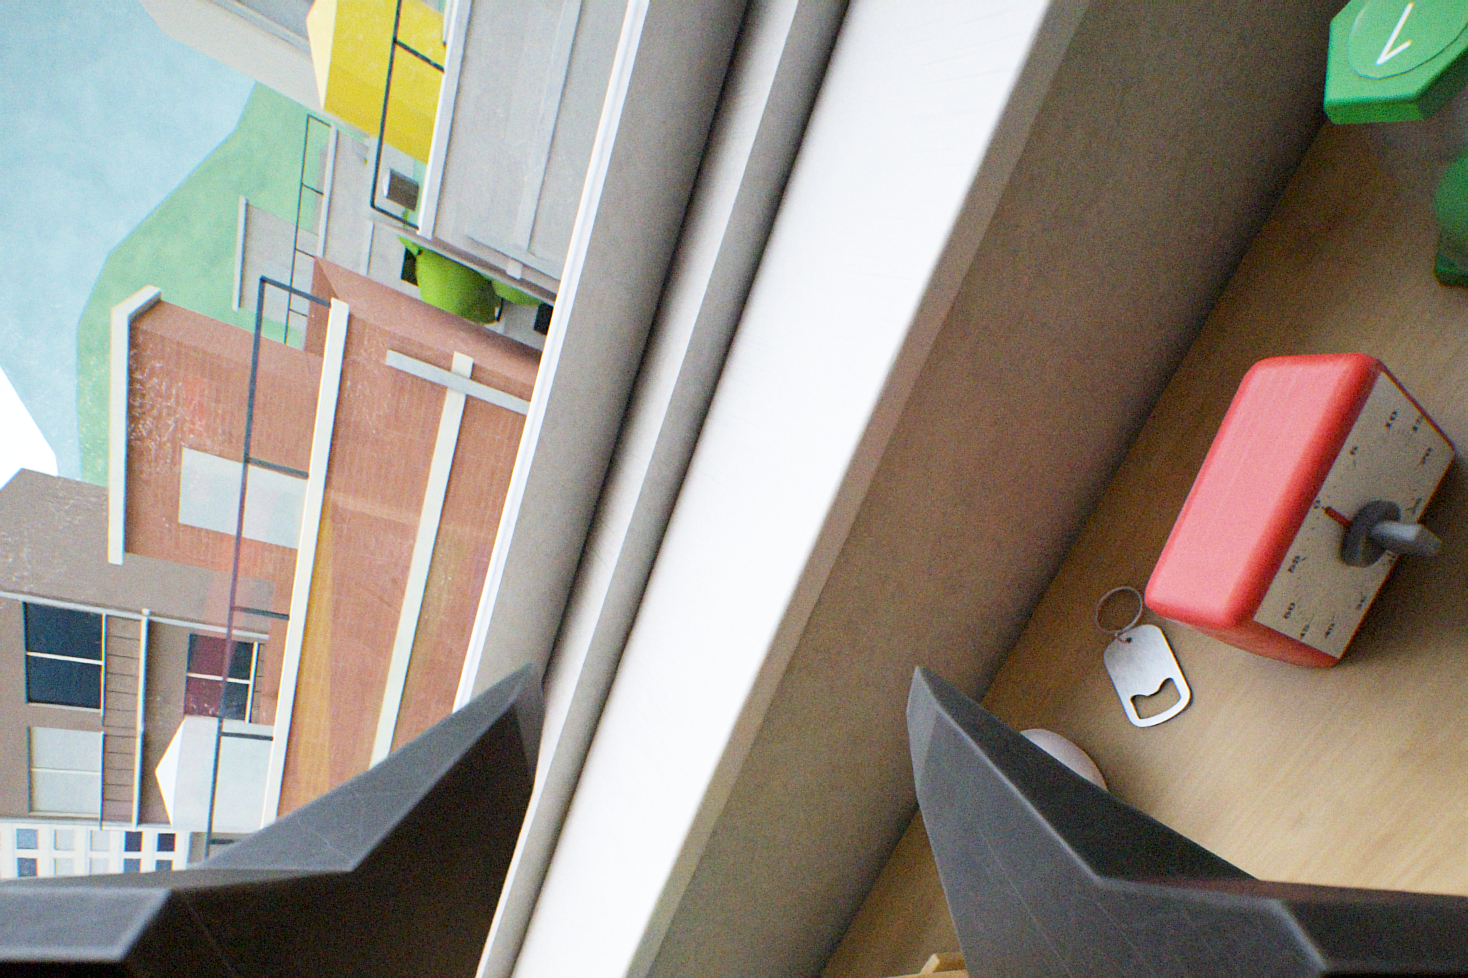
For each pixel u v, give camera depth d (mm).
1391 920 52
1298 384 241
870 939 504
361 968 78
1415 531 240
